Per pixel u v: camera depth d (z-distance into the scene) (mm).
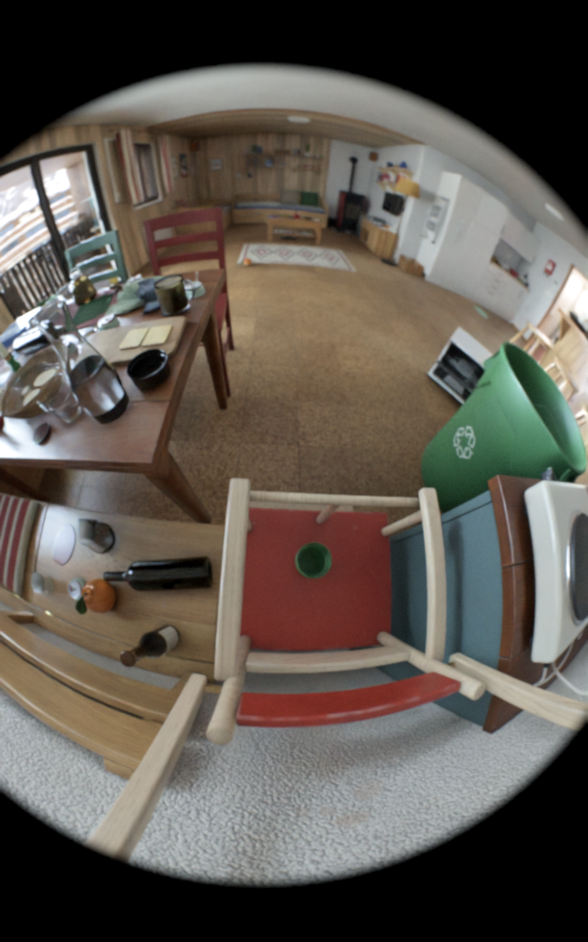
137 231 1922
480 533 302
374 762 159
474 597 284
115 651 483
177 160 1716
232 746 228
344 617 451
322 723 168
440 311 2057
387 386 1450
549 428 626
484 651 218
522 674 135
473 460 785
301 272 2186
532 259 1155
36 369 467
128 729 176
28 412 388
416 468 1210
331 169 2364
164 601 550
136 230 1894
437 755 123
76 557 582
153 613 535
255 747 230
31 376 463
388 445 1266
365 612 453
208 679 471
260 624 449
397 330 1753
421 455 1243
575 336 612
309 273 2182
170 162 1469
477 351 1233
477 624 257
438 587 302
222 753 207
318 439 1274
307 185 2872
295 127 1187
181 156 1711
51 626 486
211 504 1132
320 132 1286
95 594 470
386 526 529
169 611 540
